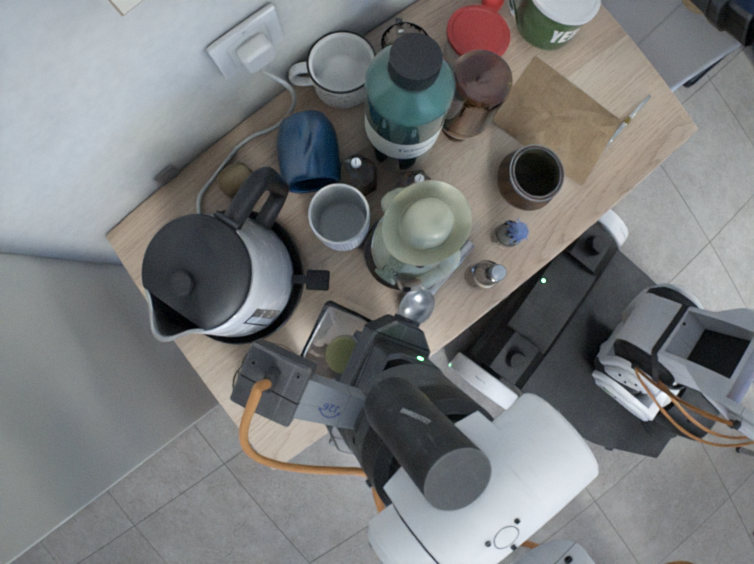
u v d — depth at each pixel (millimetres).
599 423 1381
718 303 1559
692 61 808
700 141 1577
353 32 699
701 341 841
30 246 621
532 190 763
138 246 769
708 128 1579
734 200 1570
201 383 924
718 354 784
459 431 262
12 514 337
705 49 757
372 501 1544
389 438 283
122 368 693
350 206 764
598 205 769
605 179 770
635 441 1378
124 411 622
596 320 1391
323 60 757
